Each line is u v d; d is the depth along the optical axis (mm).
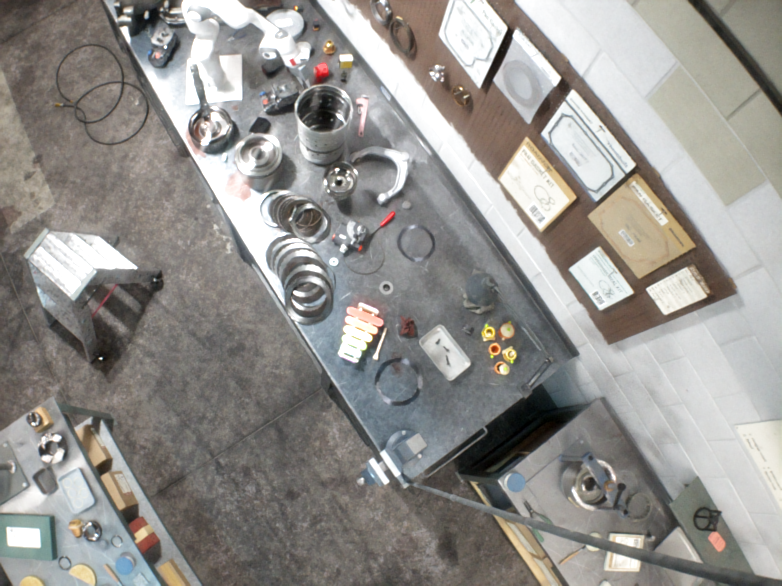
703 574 574
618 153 1766
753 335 1684
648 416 2529
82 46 3964
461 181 2943
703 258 1688
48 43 3949
